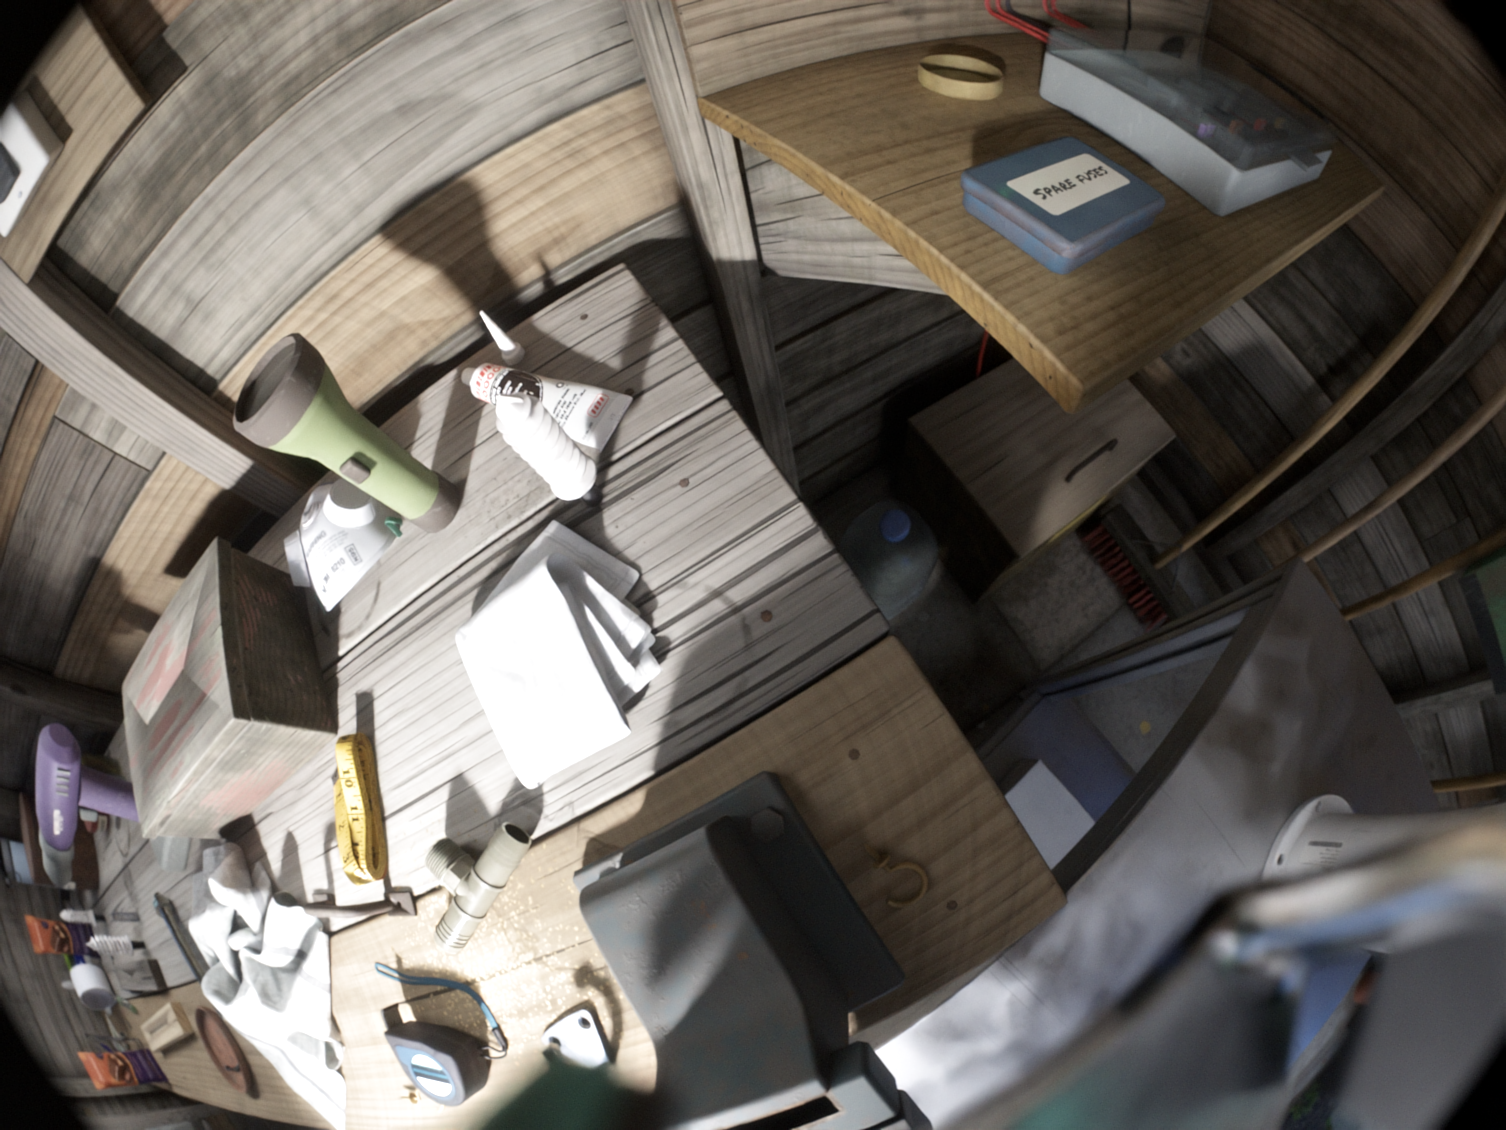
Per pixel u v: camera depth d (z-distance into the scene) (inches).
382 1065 8.79
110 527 10.82
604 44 10.99
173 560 14.42
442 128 10.72
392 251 12.90
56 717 9.95
